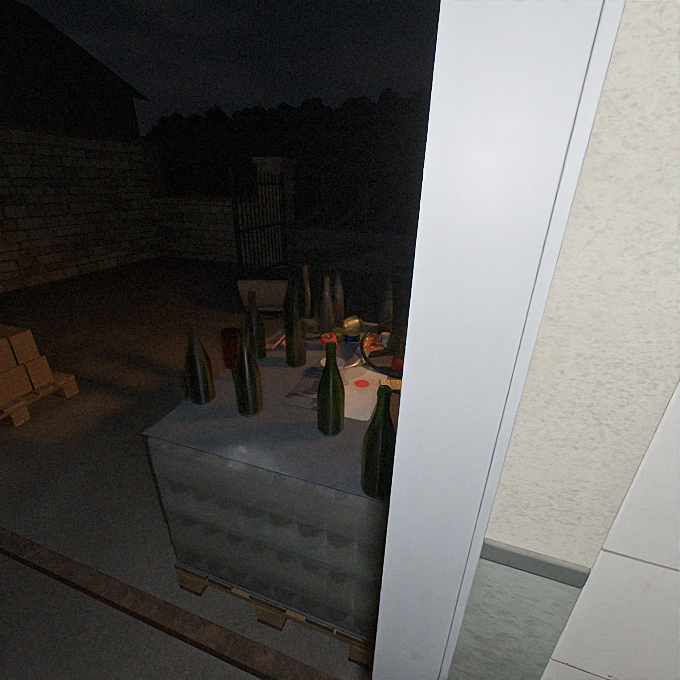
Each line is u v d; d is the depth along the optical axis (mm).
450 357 167
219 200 6570
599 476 254
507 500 287
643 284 202
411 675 276
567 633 319
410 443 193
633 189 188
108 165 6117
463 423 178
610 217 196
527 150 128
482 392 169
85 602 1361
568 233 205
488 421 173
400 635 261
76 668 1177
